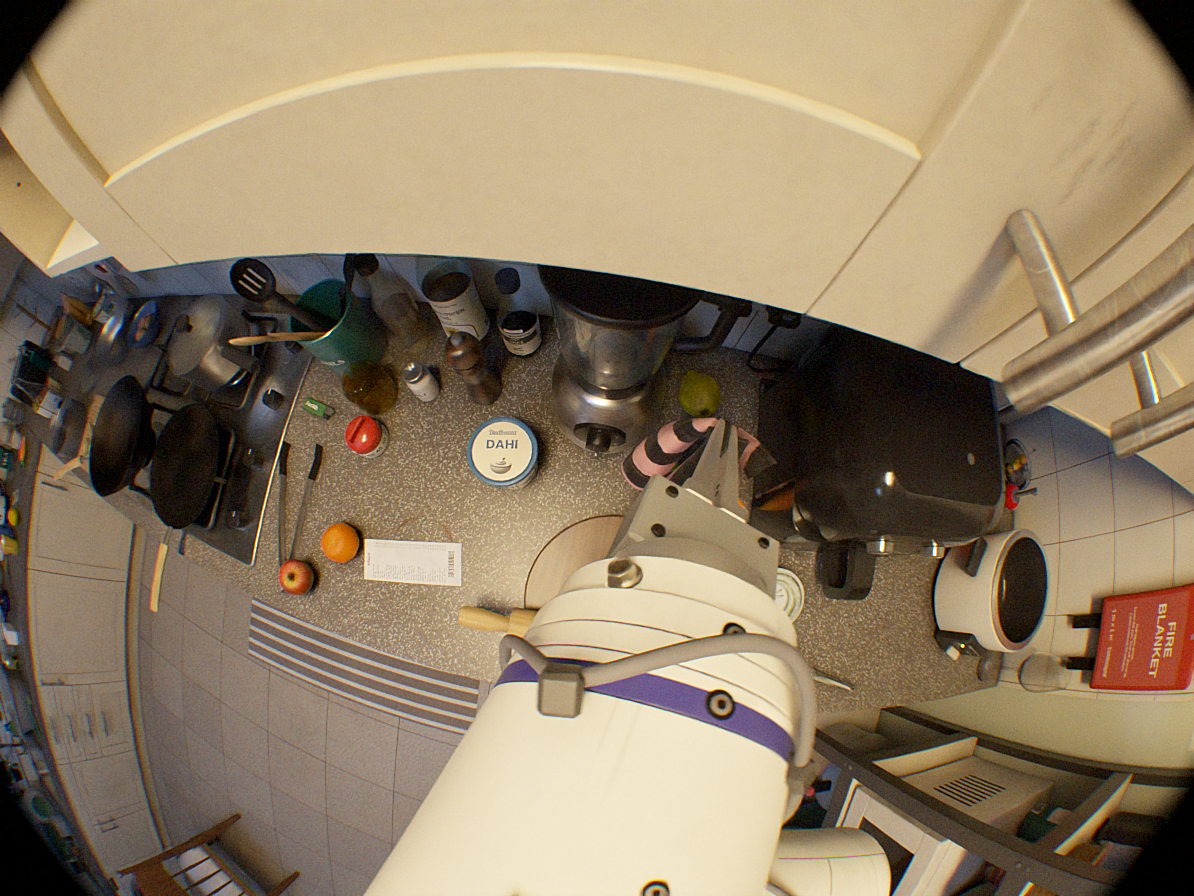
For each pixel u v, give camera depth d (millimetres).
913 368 378
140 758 878
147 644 1206
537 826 59
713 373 707
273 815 1031
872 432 364
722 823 62
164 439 584
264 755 1142
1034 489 420
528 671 102
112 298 644
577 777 69
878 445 358
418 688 1316
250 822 983
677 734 77
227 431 645
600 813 62
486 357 704
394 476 641
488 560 610
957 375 380
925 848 266
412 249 117
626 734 77
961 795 351
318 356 589
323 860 983
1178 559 167
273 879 855
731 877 52
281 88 58
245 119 60
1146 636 186
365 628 568
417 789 1185
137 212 82
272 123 64
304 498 606
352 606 577
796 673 80
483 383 622
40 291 617
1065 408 110
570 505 638
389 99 64
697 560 141
